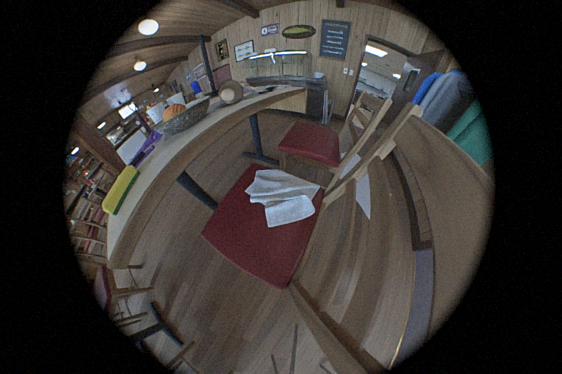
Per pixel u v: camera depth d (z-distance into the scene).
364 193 0.907
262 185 0.423
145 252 0.455
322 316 0.079
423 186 0.051
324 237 0.711
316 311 0.094
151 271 0.366
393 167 1.169
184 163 0.140
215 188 0.978
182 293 0.359
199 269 0.529
